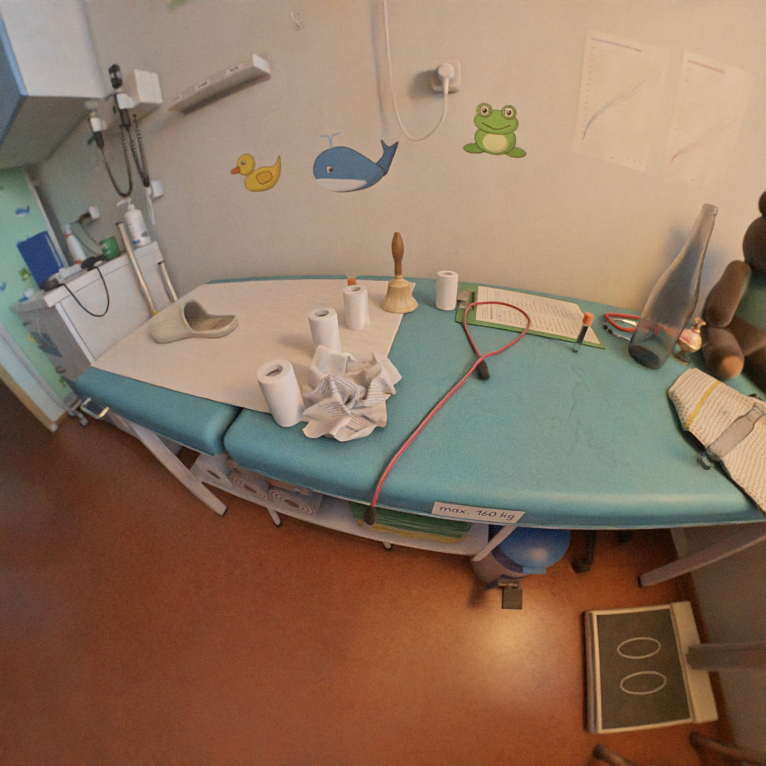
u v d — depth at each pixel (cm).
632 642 39.8
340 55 40.0
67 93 34.0
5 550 52.6
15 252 67.4
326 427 31.6
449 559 74.8
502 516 26.1
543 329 49.0
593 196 48.5
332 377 33.5
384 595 67.2
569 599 58.2
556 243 59.4
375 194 63.6
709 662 24.7
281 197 68.4
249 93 47.9
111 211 78.7
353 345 46.7
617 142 38.0
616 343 45.6
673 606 42.6
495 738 32.9
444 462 28.7
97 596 53.2
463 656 51.3
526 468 27.1
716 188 33.1
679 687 26.5
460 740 33.8
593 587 59.0
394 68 40.9
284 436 32.3
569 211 53.1
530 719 34.9
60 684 28.2
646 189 41.9
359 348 46.0
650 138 34.1
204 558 72.8
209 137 57.1
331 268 81.1
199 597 62.1
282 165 61.8
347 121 51.6
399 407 35.5
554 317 53.0
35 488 80.5
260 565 73.3
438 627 58.7
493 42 32.3
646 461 25.0
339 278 74.4
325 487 30.8
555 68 32.4
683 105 26.1
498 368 40.7
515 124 43.8
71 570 57.0
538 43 29.8
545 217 56.2
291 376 30.1
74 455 101.0
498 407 34.5
